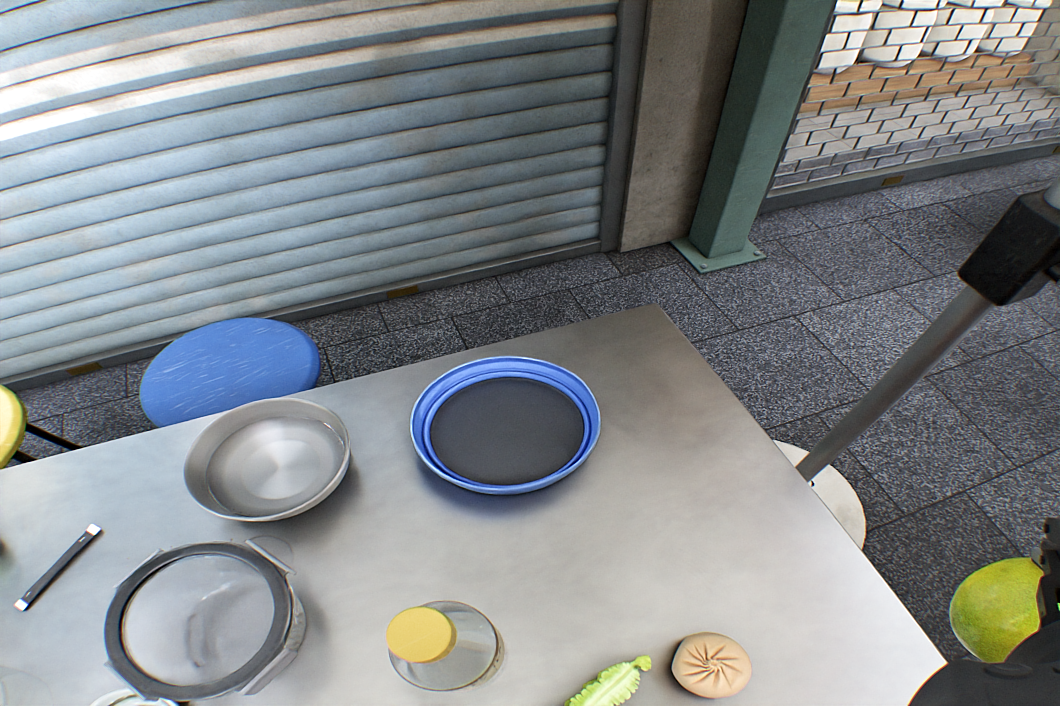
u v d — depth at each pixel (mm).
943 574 1418
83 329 1725
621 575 528
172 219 1525
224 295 1815
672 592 517
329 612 506
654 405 647
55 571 518
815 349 1900
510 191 1847
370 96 1426
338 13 1230
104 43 1101
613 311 2016
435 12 1299
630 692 463
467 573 530
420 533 555
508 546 546
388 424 634
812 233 2279
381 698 460
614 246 2202
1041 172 2599
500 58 1466
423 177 1709
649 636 493
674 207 2088
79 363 1812
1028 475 1591
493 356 693
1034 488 1564
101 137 1276
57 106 1174
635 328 720
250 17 1169
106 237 1495
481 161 1712
